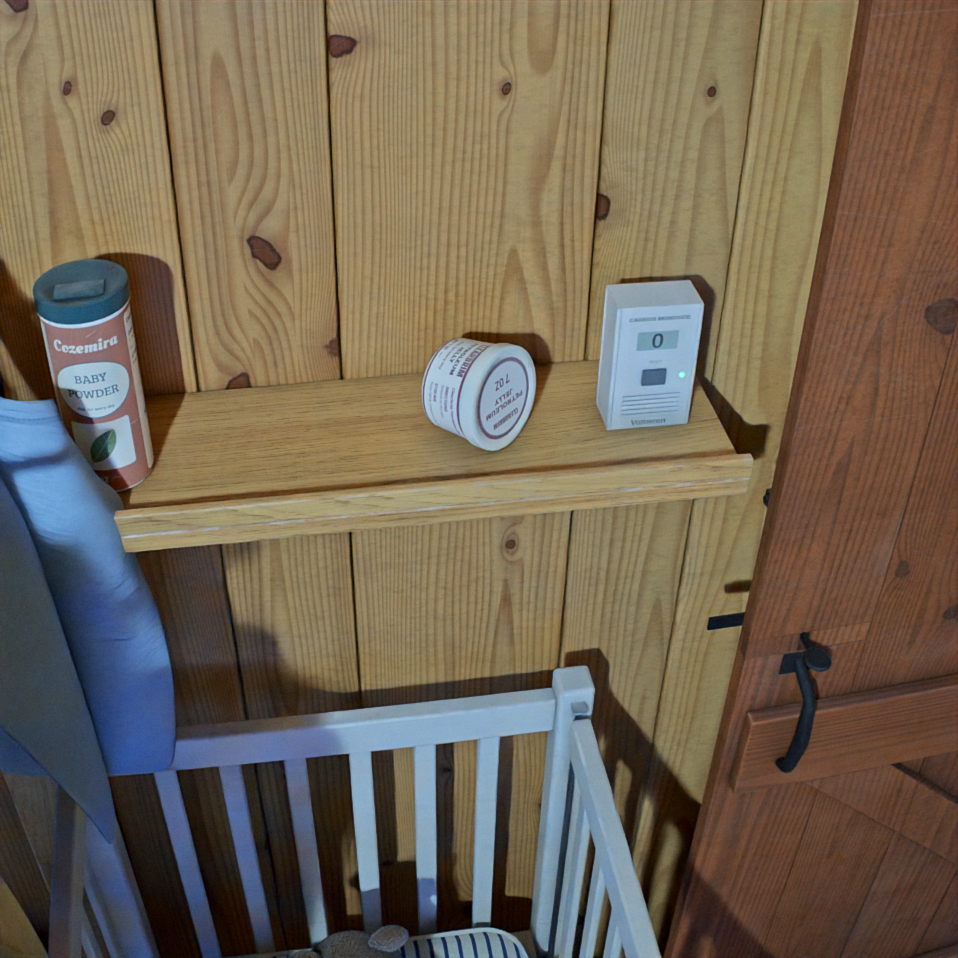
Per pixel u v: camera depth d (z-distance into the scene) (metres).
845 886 1.600
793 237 1.183
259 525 1.038
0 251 1.057
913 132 0.915
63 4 0.934
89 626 1.033
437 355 1.093
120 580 1.023
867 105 0.894
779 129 1.109
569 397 1.181
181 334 1.142
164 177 1.043
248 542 1.307
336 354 1.184
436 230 1.120
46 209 1.041
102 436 1.022
